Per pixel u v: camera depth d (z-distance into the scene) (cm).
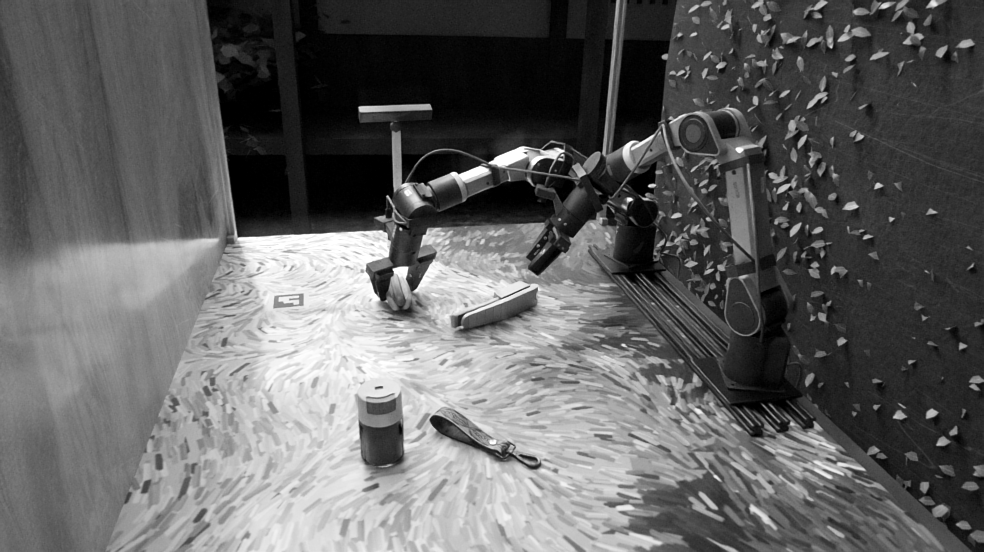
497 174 123.3
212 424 95.0
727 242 141.4
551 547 76.4
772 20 123.3
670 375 110.8
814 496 85.2
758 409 101.4
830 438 96.4
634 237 143.9
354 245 159.1
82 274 72.6
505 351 116.4
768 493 85.5
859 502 84.3
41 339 62.1
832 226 110.7
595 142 413.8
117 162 85.8
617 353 116.9
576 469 88.9
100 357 76.2
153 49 105.0
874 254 100.7
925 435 94.4
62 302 67.2
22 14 61.7
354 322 124.2
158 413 96.5
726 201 140.5
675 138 103.9
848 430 109.3
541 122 464.6
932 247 90.4
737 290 98.6
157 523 77.6
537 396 104.2
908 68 93.4
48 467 61.7
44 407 61.8
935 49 88.8
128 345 85.8
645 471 88.9
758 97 128.7
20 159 60.1
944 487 92.0
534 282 143.0
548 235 123.2
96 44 80.5
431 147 411.7
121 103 88.6
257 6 455.9
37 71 64.3
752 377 102.5
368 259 151.6
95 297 75.9
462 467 88.6
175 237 112.1
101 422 75.2
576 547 76.5
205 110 141.8
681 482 87.1
